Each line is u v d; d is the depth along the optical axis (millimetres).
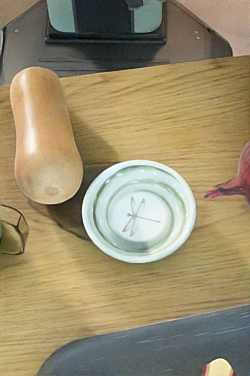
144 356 654
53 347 664
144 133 744
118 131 746
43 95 707
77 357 644
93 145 741
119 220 699
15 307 679
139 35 1644
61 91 725
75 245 701
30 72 719
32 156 671
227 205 712
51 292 684
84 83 769
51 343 666
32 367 658
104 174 701
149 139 742
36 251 700
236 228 703
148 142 740
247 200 678
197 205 713
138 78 769
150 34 1640
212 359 652
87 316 674
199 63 774
